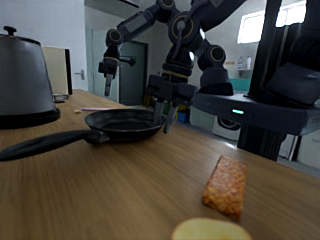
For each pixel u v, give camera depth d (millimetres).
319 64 409
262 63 632
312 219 172
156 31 4893
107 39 602
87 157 267
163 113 4398
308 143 2054
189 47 322
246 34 3039
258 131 758
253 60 2909
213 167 262
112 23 4165
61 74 823
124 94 5028
